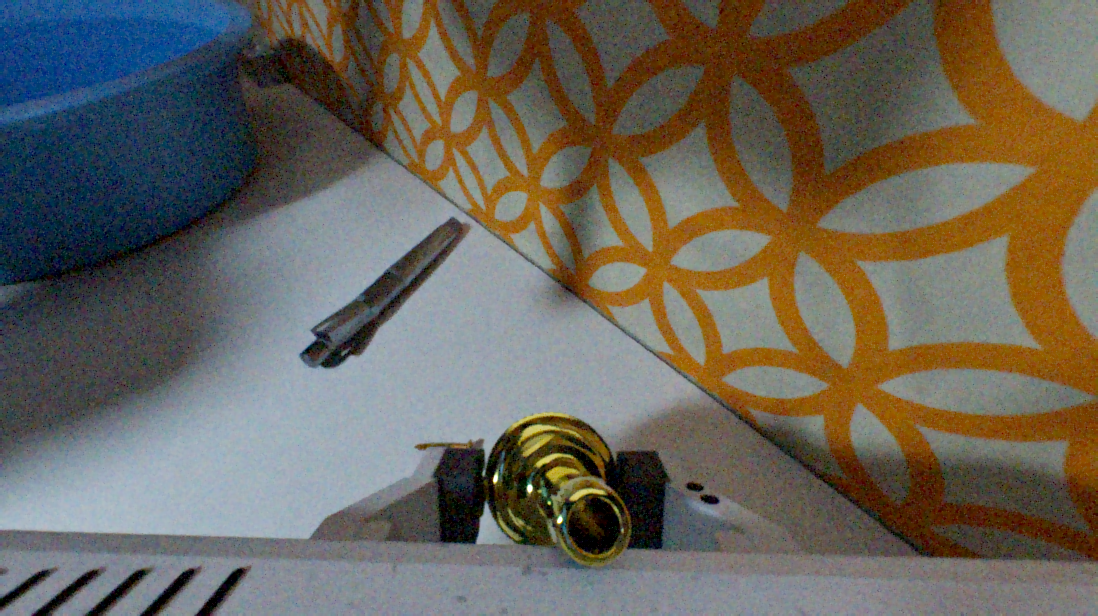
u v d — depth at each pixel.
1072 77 0.099
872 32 0.121
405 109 0.354
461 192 0.350
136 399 0.236
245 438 0.221
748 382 0.217
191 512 0.196
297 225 0.346
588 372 0.252
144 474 0.208
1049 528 0.147
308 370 0.250
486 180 0.313
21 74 0.415
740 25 0.145
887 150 0.131
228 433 0.223
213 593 0.054
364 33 0.345
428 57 0.293
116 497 0.200
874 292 0.153
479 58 0.254
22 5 0.399
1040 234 0.115
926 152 0.125
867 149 0.135
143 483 0.205
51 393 0.237
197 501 0.199
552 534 0.058
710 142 0.172
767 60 0.144
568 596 0.054
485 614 0.051
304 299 0.290
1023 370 0.132
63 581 0.057
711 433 0.227
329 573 0.058
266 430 0.224
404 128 0.373
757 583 0.055
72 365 0.250
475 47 0.252
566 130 0.229
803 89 0.140
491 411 0.234
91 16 0.417
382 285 0.275
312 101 0.516
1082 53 0.097
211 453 0.215
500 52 0.238
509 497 0.093
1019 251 0.120
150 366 0.251
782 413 0.210
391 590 0.055
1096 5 0.093
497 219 0.327
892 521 0.193
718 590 0.054
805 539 0.192
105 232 0.297
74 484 0.204
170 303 0.285
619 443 0.222
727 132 0.165
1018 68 0.105
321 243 0.331
